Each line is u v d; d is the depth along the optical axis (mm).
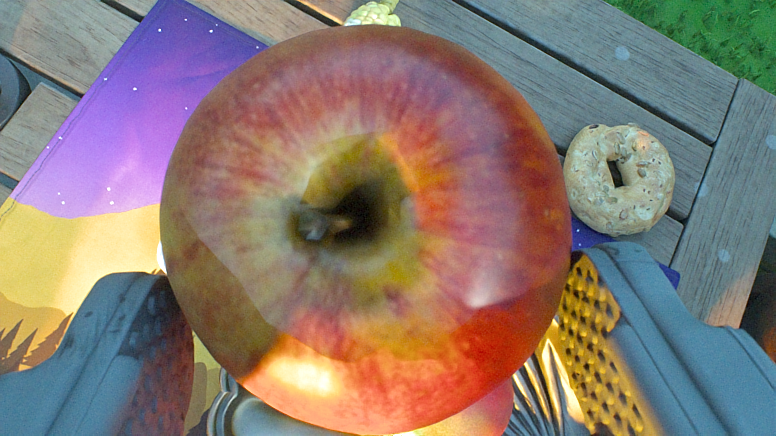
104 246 405
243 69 85
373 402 77
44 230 402
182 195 79
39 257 397
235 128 78
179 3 457
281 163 77
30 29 436
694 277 464
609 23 512
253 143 76
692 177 486
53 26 439
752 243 479
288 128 77
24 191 406
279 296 75
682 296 459
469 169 76
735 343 73
